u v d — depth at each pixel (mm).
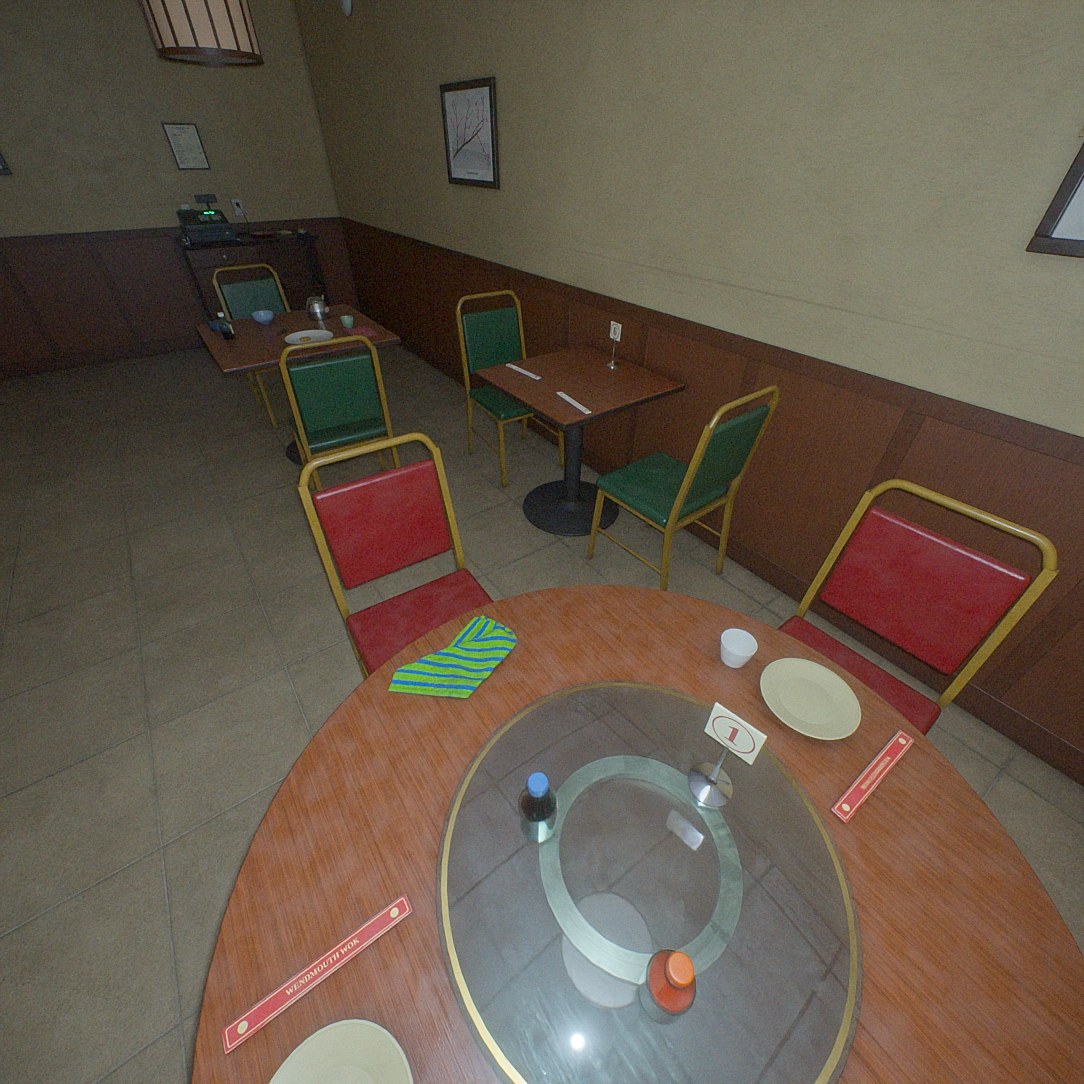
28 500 2779
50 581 2271
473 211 3109
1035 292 1259
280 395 3951
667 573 2022
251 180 4466
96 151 3851
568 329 2773
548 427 3075
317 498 1318
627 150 2061
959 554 1162
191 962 1221
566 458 2539
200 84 3991
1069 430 1301
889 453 1667
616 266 2337
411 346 4722
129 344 4543
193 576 2302
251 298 3383
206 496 2821
